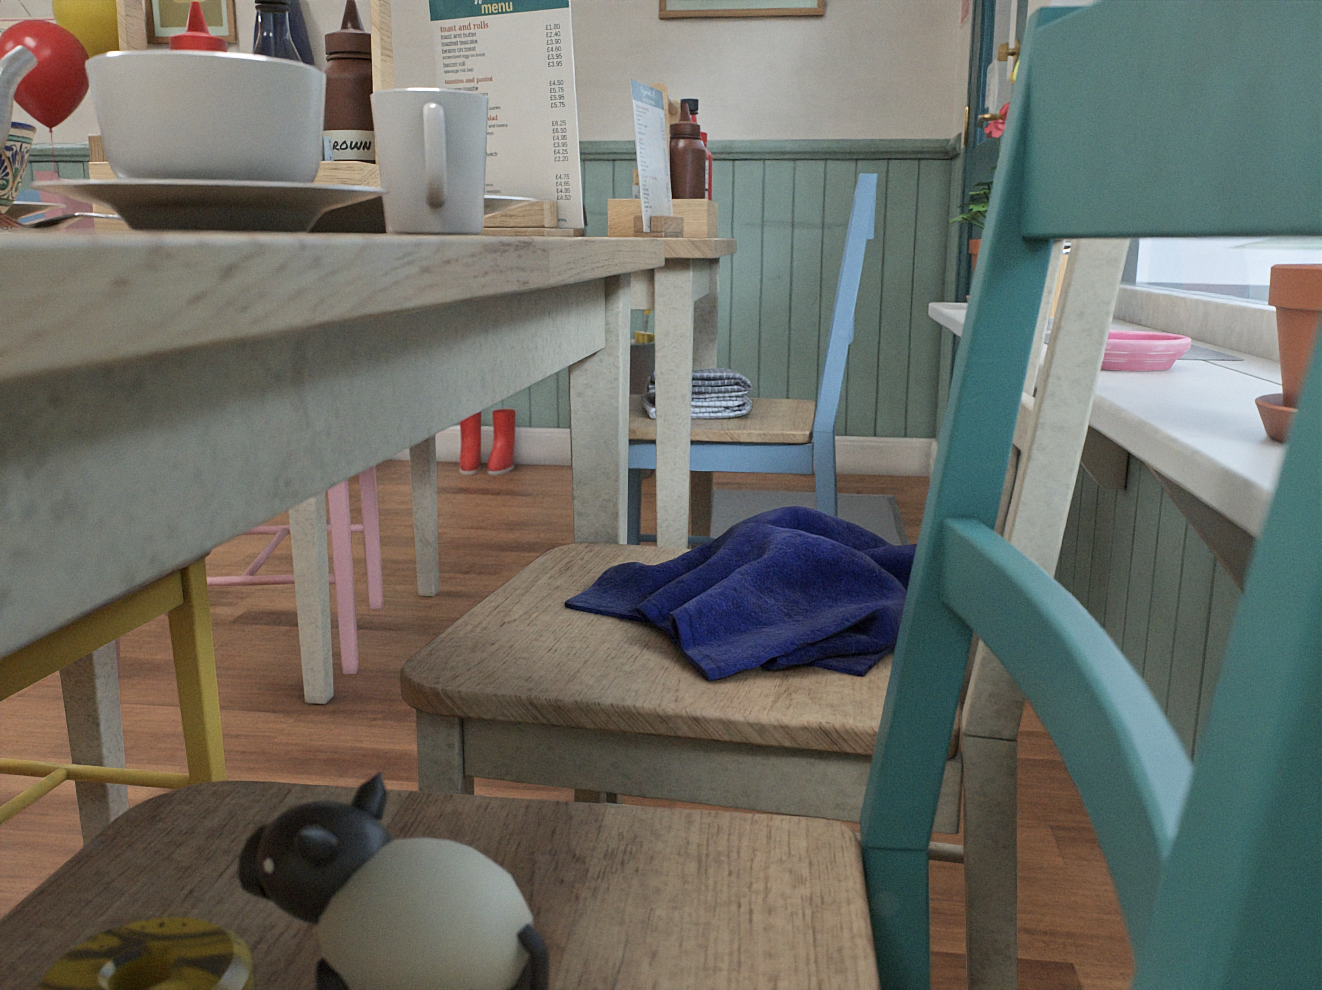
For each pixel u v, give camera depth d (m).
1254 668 0.197
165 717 1.818
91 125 3.823
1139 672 1.379
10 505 0.284
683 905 0.520
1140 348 1.058
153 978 0.452
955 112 3.442
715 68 3.529
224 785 0.630
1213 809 0.204
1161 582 1.306
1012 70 2.580
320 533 1.814
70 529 0.308
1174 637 1.258
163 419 0.350
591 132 3.619
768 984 0.465
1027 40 0.495
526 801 0.615
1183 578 1.231
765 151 3.547
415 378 0.572
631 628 0.888
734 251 2.166
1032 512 0.661
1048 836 1.471
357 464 0.502
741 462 1.832
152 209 0.476
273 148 0.484
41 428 0.295
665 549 1.114
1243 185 0.298
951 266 3.410
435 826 0.588
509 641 0.858
